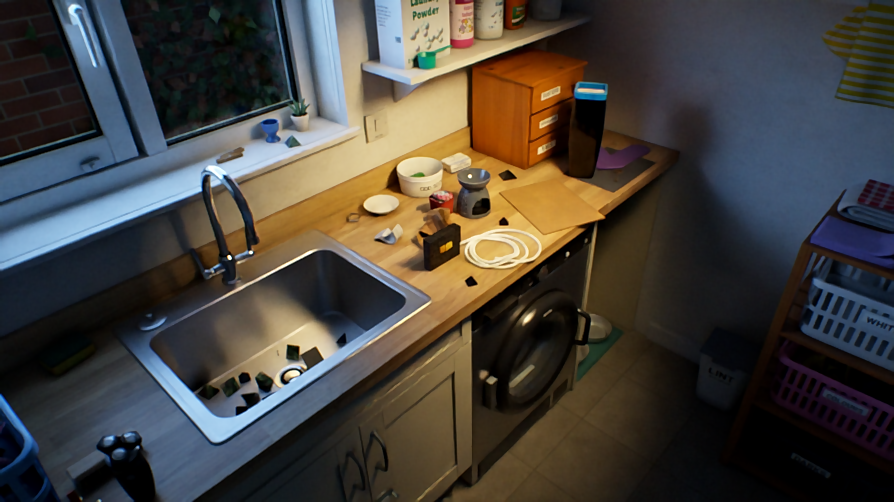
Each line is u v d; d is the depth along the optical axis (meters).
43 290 1.315
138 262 1.453
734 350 2.221
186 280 1.548
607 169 2.047
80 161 1.414
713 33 1.907
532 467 2.120
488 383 1.790
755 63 1.860
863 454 1.736
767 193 2.012
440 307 1.464
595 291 2.730
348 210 1.854
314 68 1.768
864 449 1.750
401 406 1.504
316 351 1.616
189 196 1.455
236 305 1.544
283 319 1.676
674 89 2.078
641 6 2.030
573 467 2.118
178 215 1.484
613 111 2.282
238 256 1.545
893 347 1.670
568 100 2.061
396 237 1.673
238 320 1.565
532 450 2.179
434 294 1.506
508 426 2.078
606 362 2.537
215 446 1.137
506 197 1.897
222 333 1.541
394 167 1.959
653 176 2.062
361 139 1.833
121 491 1.061
